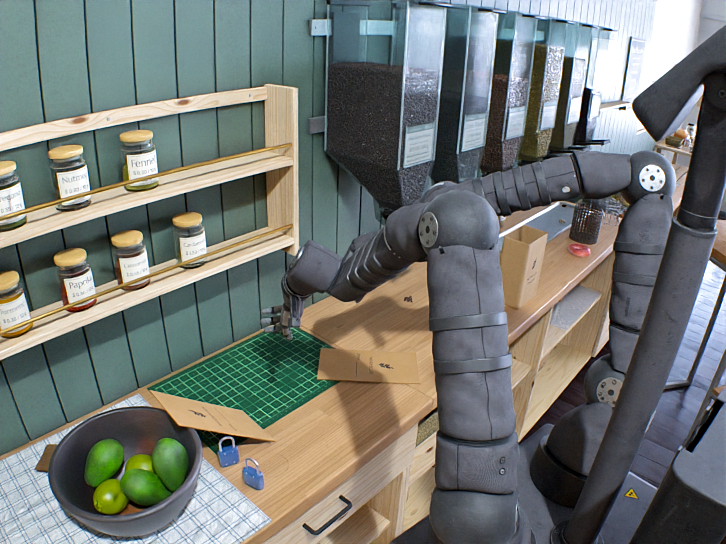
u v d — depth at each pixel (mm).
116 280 1090
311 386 1278
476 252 621
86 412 1129
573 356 2772
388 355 1401
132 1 910
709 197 497
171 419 966
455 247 620
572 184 843
